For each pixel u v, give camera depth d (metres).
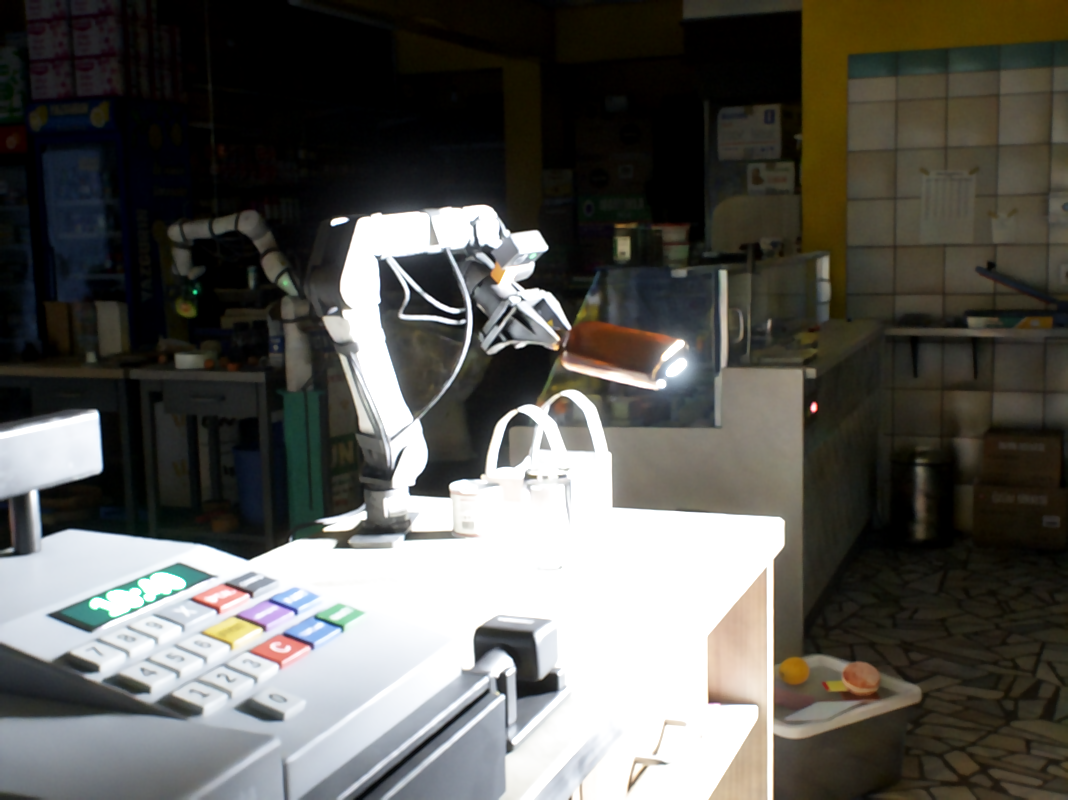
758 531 1.921
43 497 5.672
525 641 1.219
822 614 4.557
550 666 1.248
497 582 1.684
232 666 0.895
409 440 1.941
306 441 4.672
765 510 3.994
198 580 1.031
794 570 3.986
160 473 6.102
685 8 7.040
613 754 1.302
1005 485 5.382
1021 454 5.337
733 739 1.886
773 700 3.156
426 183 11.700
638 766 1.381
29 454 1.056
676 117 10.822
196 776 0.738
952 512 5.696
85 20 7.876
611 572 1.718
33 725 0.813
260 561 1.818
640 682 1.333
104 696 0.844
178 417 6.087
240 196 9.173
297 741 0.827
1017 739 3.443
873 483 5.589
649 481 4.116
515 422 7.134
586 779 1.228
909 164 5.574
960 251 5.546
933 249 5.584
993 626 4.378
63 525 5.383
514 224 10.653
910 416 5.708
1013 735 3.471
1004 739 3.445
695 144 11.162
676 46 10.293
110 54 7.839
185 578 1.030
